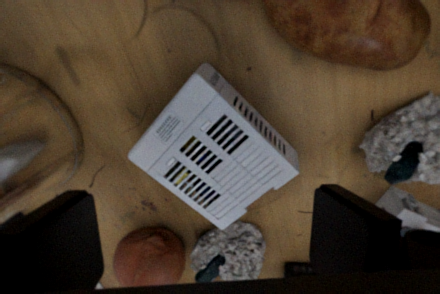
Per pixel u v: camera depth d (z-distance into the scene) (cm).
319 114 24.1
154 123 22.2
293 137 25.5
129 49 22.4
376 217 7.0
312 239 10.8
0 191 20.5
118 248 29.5
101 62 23.2
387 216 7.1
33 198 24.6
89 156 28.8
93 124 26.6
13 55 23.5
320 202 10.0
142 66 23.1
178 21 21.0
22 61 23.8
